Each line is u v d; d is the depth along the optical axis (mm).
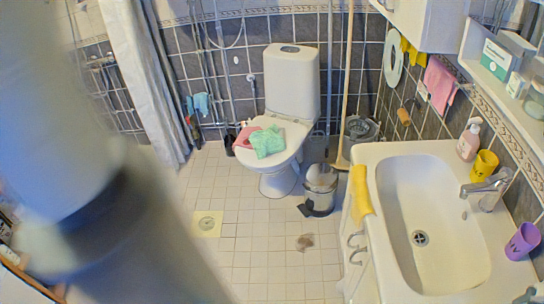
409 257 772
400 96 1586
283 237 1669
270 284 1459
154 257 70
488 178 582
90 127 56
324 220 1734
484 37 644
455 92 901
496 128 743
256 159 1534
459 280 682
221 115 2161
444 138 1102
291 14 1630
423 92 1271
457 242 759
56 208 52
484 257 620
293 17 1644
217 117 2129
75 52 1722
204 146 2308
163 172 77
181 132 2053
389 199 928
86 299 63
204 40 1741
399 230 843
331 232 1669
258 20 1657
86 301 65
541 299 292
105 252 56
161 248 72
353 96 2038
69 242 58
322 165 1674
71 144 50
